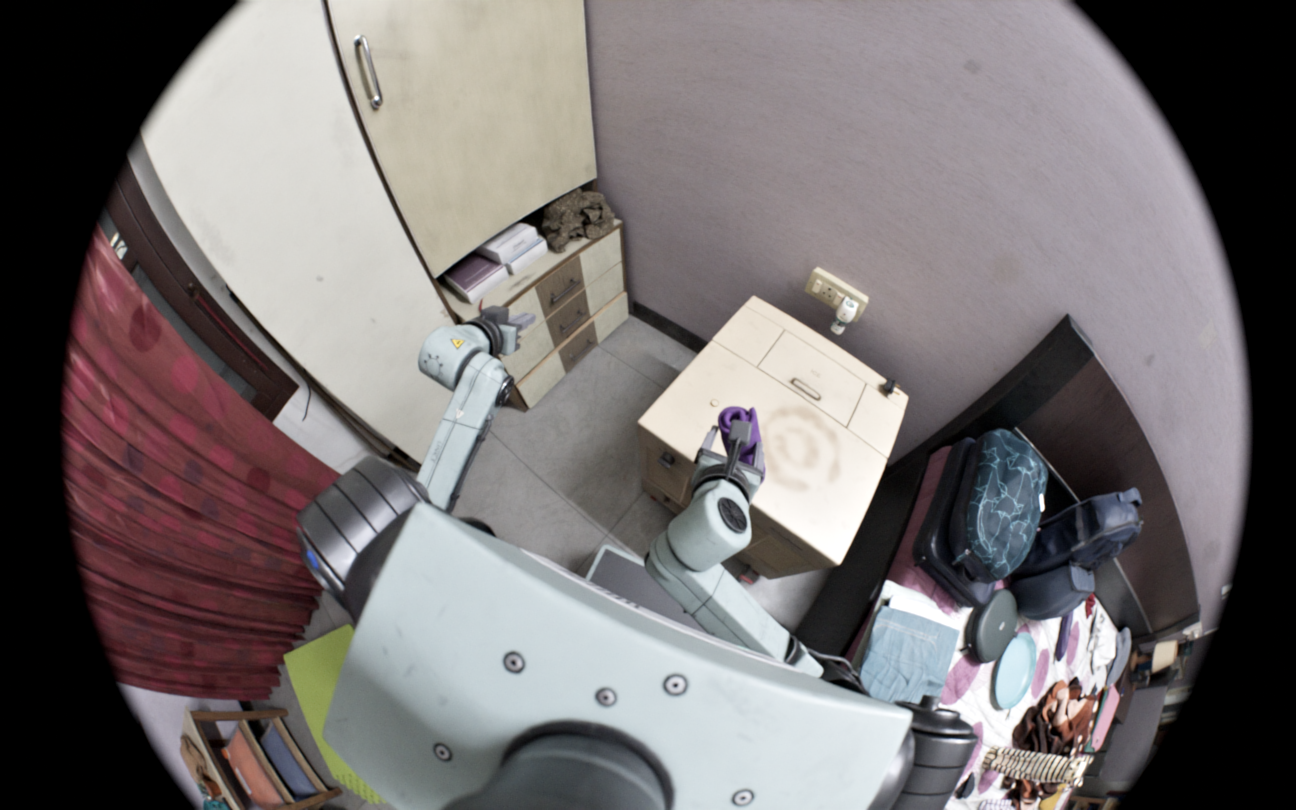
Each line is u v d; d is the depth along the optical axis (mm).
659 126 805
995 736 416
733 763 93
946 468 772
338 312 628
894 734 91
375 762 76
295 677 750
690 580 359
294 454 701
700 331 1460
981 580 529
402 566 123
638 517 1252
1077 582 392
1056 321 438
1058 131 169
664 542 367
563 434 1391
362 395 824
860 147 543
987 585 571
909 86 351
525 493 1281
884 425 795
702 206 970
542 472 1320
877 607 645
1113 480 393
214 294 342
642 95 736
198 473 380
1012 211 384
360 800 554
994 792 298
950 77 271
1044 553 515
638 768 82
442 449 374
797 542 704
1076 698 314
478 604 119
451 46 388
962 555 537
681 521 353
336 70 232
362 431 1054
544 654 112
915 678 490
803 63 449
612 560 953
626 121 843
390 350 841
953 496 680
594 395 1472
